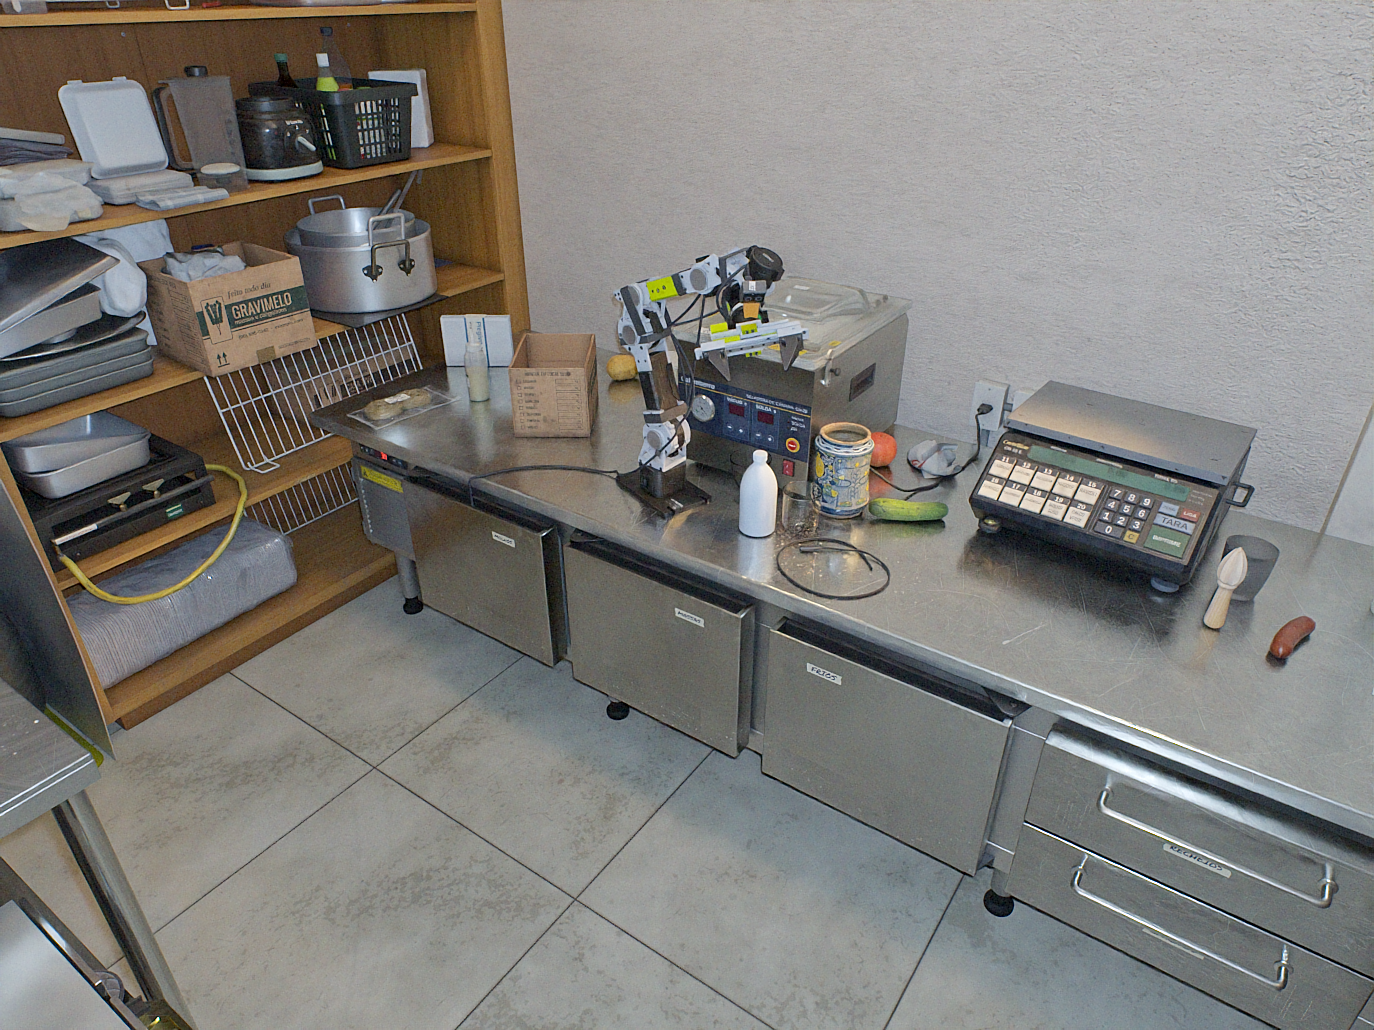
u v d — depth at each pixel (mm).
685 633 1856
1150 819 1408
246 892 1964
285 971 1807
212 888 1973
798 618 1751
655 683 1982
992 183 2089
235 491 2493
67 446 2127
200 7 2220
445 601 2346
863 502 1937
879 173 2230
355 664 2618
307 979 1793
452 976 1798
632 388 2576
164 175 2157
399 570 2751
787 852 2053
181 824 2122
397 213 2549
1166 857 1420
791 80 2260
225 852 2054
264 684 2544
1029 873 1595
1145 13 1793
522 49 2689
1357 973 1319
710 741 1956
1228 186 1832
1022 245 2108
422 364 3316
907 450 2235
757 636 1837
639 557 1943
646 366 1892
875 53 2118
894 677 1632
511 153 2856
